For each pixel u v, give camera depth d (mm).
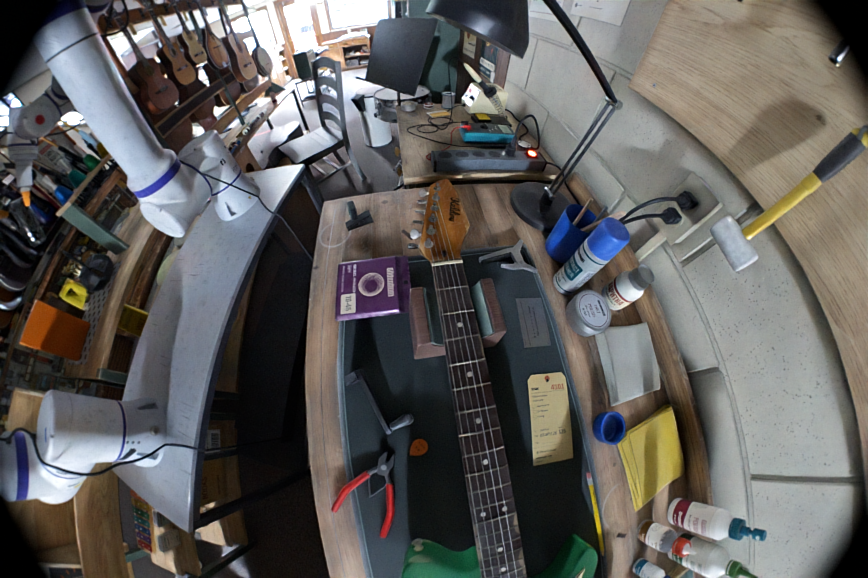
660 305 340
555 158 603
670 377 306
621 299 350
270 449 829
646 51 196
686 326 293
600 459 271
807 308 90
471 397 242
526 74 594
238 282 527
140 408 292
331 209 477
